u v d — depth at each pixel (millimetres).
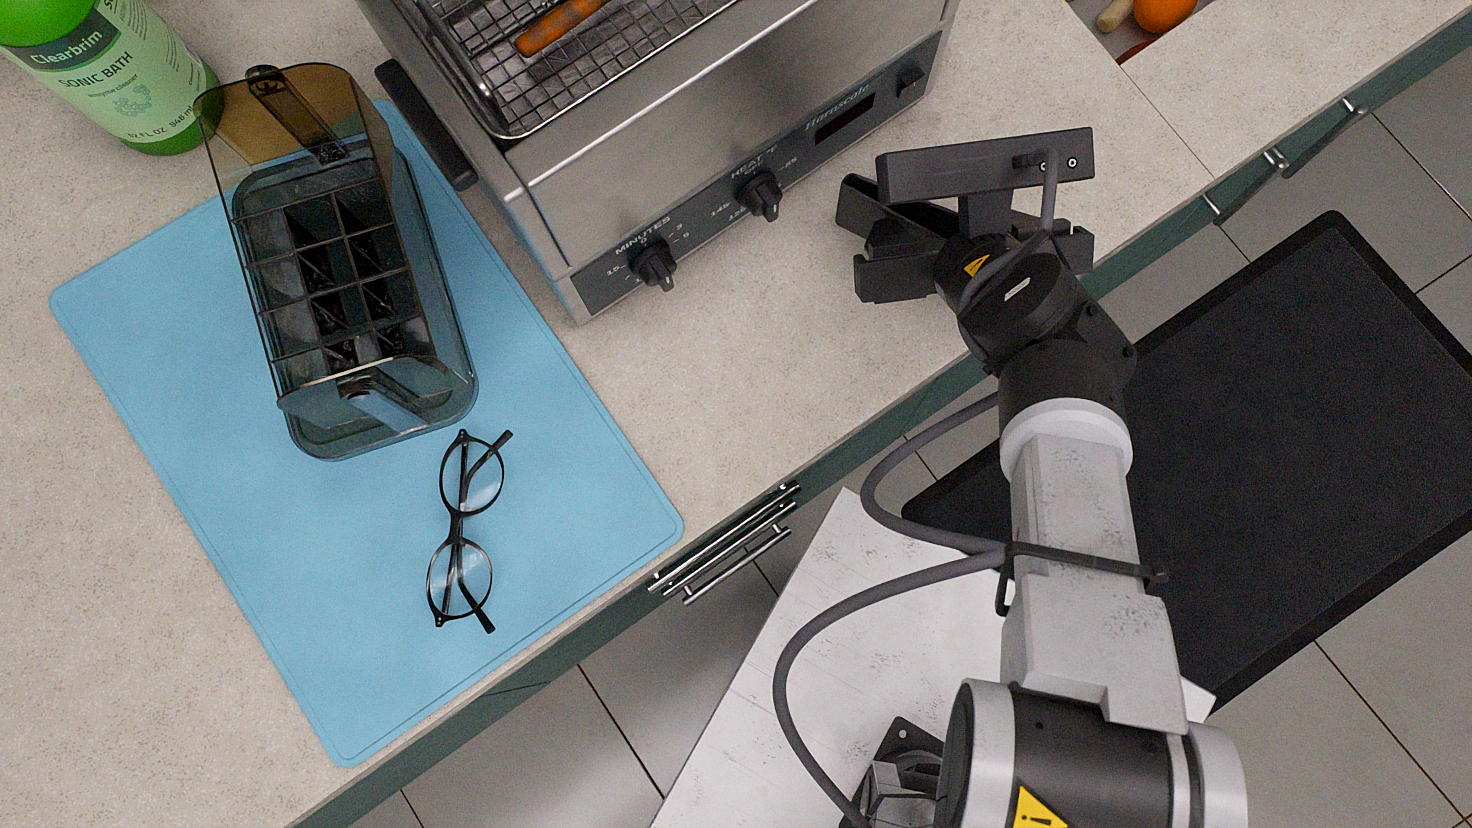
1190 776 382
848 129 794
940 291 682
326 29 874
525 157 584
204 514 799
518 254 837
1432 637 1651
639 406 813
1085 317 544
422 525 795
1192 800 378
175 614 788
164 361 821
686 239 783
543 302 829
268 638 781
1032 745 383
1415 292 1753
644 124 598
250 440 809
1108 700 390
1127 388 1722
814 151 790
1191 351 1733
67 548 798
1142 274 1764
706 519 796
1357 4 865
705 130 651
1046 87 857
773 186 763
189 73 811
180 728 773
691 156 670
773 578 1679
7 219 846
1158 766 382
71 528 801
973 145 641
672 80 591
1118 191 840
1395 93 1656
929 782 660
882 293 693
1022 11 869
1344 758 1620
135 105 783
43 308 833
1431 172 1789
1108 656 403
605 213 665
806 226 838
